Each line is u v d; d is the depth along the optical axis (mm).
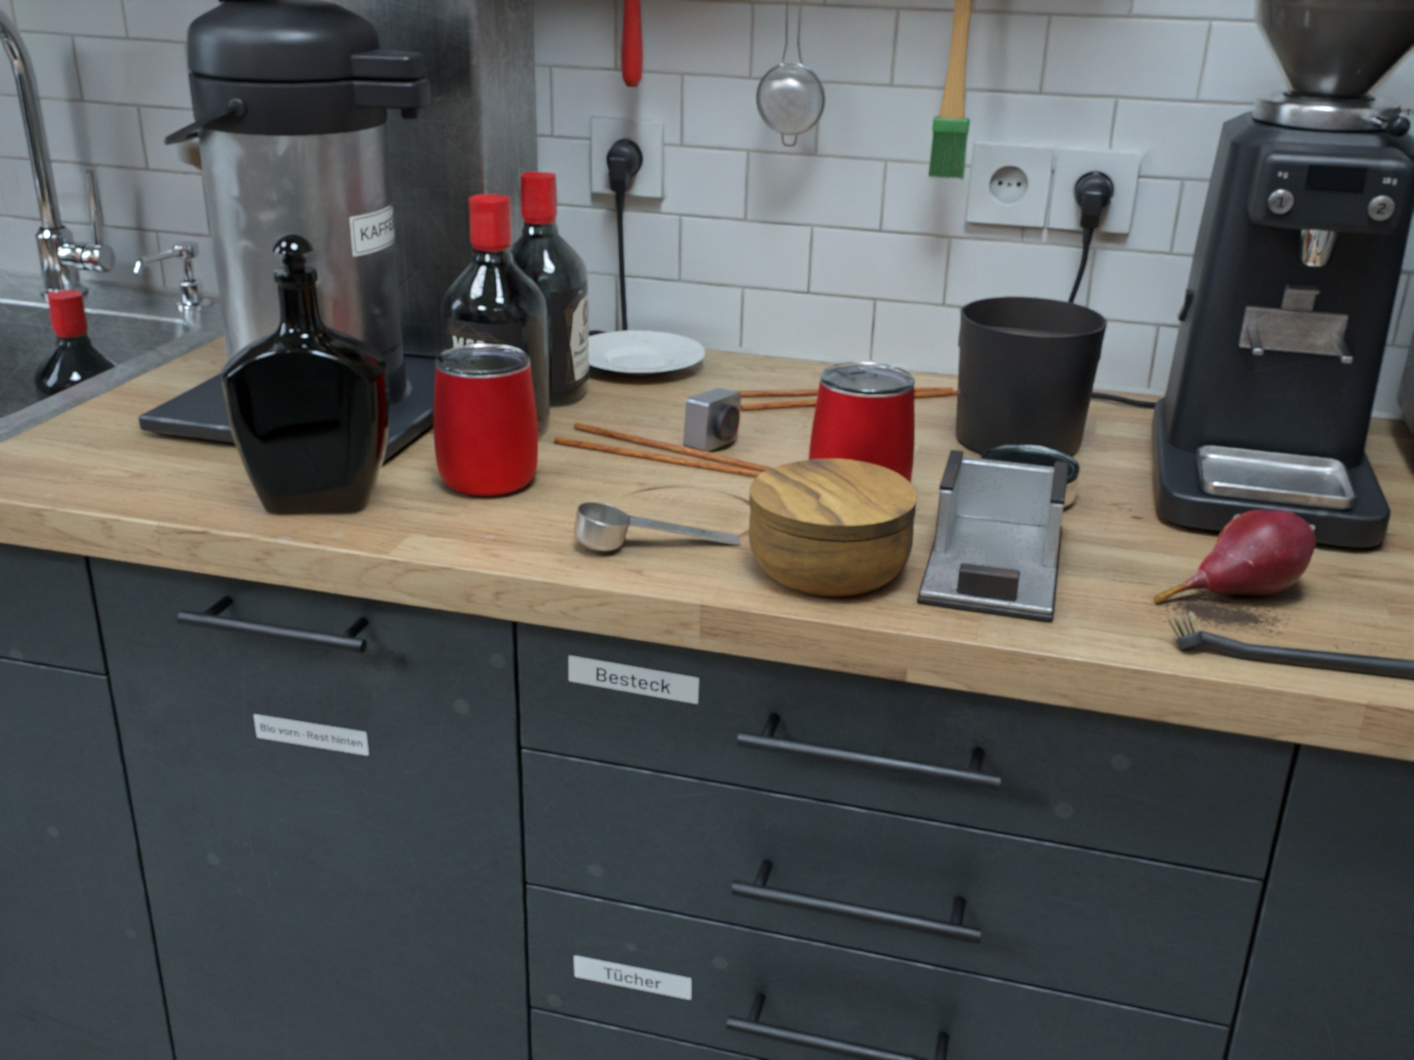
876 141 1474
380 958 1337
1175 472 1208
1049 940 1127
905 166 1476
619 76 1518
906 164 1475
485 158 1387
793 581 1041
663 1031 1278
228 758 1285
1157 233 1437
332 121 1210
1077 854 1088
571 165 1572
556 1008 1302
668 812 1177
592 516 1130
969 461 1151
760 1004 1218
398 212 1424
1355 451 1220
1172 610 1048
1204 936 1088
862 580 1032
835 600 1050
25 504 1174
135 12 1637
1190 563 1123
